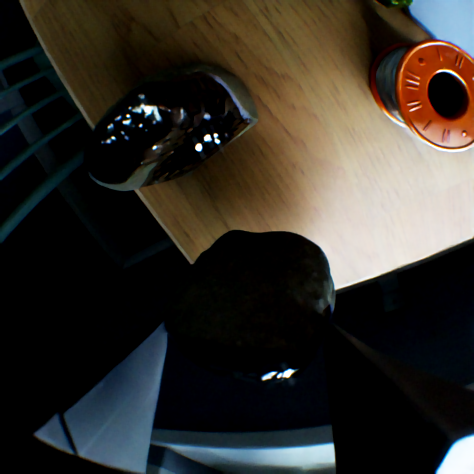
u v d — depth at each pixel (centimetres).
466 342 25.7
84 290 101.7
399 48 12.0
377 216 20.2
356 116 16.5
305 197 20.5
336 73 15.2
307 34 14.0
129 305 86.7
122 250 126.0
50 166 100.7
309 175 19.5
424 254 21.2
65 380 5.0
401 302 36.5
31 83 85.1
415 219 19.7
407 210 19.4
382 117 16.2
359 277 23.6
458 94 10.8
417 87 10.2
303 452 26.3
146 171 12.2
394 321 35.2
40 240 89.9
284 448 26.0
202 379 45.5
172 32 14.9
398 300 37.1
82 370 5.7
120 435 6.0
